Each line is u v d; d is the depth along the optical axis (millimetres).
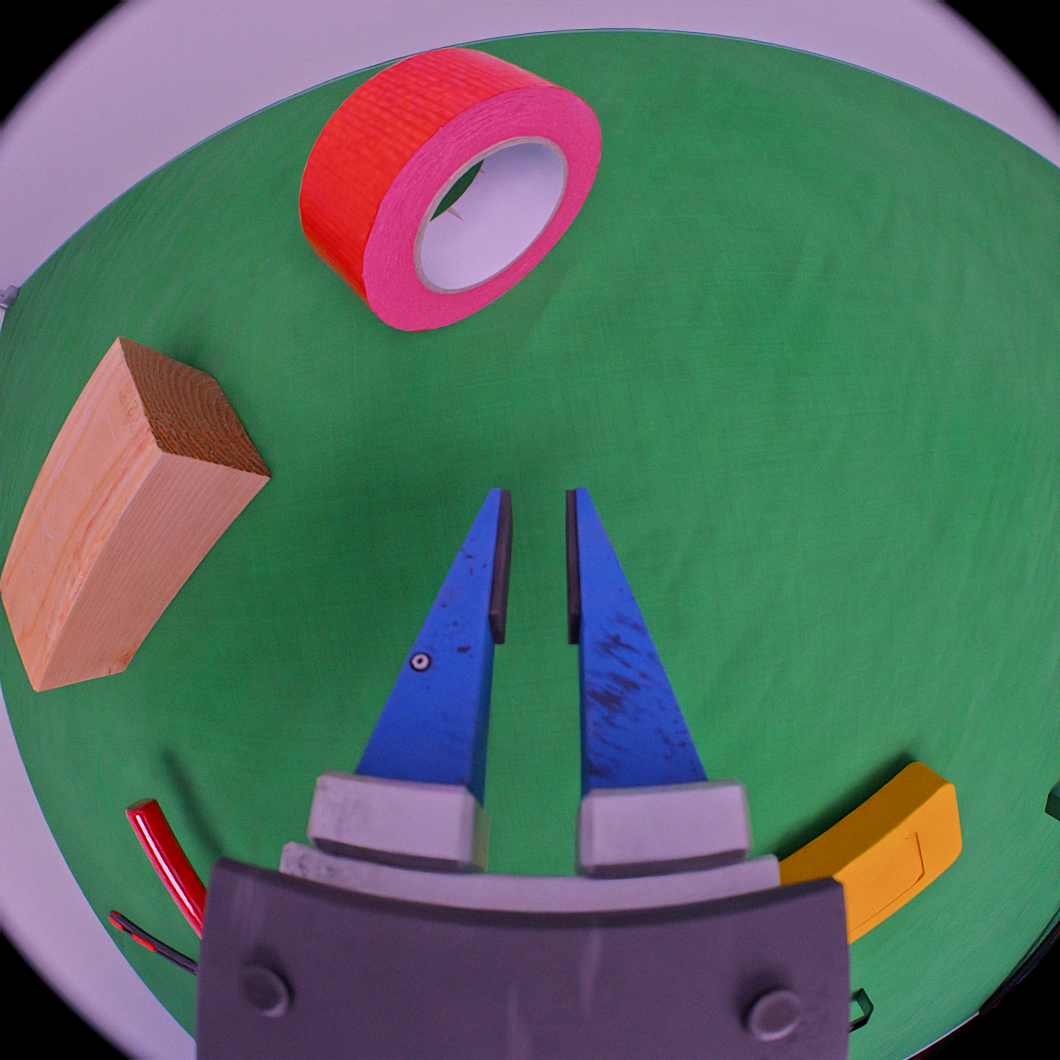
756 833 219
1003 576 207
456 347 235
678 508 226
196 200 254
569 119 137
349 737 237
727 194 225
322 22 181
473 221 209
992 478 209
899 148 213
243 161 251
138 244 259
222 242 250
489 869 231
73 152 174
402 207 130
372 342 238
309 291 242
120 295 258
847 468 219
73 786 262
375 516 237
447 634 77
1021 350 205
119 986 220
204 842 247
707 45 225
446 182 132
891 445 217
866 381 218
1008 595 207
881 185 215
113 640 212
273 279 245
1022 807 197
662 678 69
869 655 216
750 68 222
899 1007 195
